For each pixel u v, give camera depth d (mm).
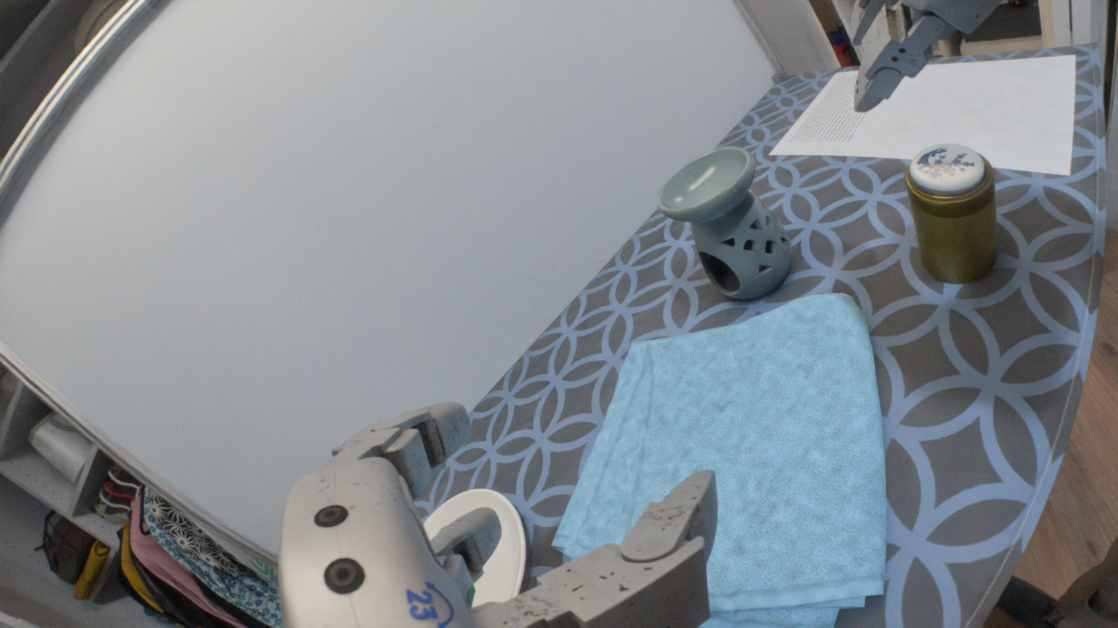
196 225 377
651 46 577
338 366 508
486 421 563
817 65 1154
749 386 298
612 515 313
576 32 524
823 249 368
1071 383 132
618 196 622
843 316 273
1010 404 161
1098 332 480
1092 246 149
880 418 221
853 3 1045
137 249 339
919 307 255
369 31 410
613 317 535
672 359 373
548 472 421
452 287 552
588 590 79
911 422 213
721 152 368
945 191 199
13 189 220
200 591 682
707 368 339
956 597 126
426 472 145
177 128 329
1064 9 265
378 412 547
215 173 373
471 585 151
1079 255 156
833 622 163
